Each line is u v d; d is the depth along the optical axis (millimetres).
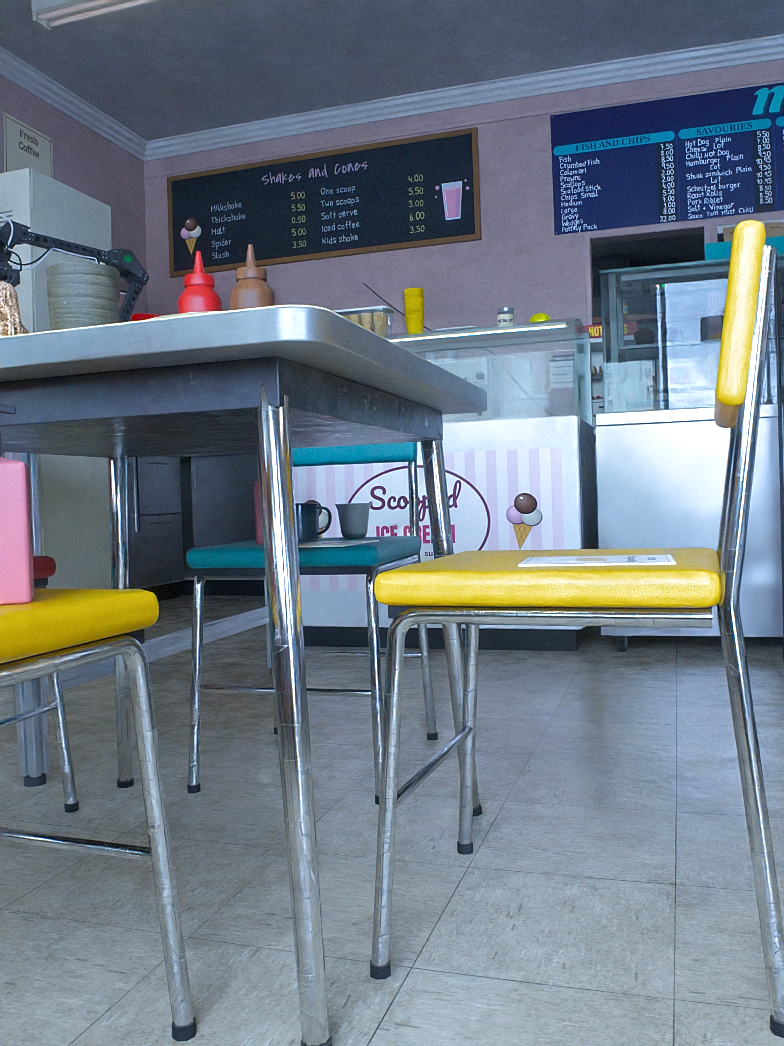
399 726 1023
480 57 5080
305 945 872
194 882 1301
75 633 774
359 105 5637
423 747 1985
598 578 932
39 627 732
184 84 5284
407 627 1018
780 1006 875
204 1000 983
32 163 5097
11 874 1342
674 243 9082
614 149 5238
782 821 1458
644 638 3355
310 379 977
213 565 1709
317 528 1924
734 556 894
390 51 4980
